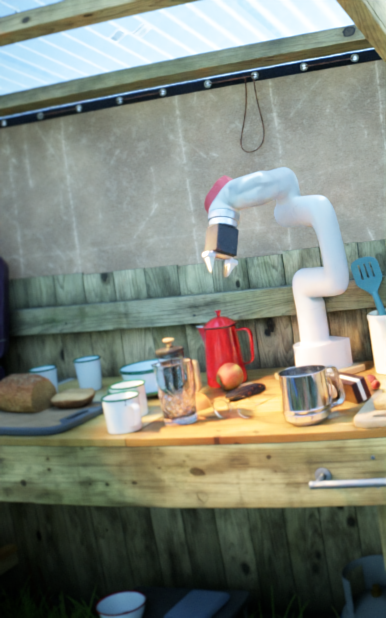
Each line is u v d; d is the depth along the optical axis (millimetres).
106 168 2423
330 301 2175
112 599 1990
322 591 2195
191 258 2350
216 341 2059
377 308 2073
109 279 2370
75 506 2378
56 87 2264
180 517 2298
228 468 1567
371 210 2239
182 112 2372
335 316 2213
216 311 2103
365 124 2250
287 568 2221
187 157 2366
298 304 2055
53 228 2456
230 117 2337
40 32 1750
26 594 2413
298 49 2106
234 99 2336
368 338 2192
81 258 2430
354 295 2161
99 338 2371
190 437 1586
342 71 2269
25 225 2480
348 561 2182
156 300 2287
